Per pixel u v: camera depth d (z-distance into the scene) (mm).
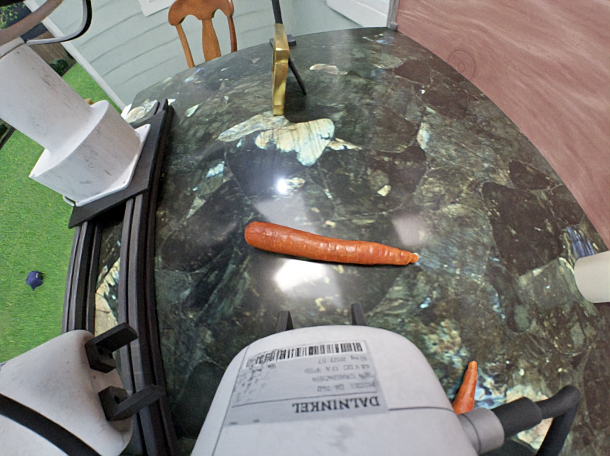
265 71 349
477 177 215
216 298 189
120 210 248
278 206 222
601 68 112
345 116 270
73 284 175
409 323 164
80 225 211
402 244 193
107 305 192
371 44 376
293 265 196
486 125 251
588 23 104
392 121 261
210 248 210
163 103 299
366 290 180
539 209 189
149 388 71
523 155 224
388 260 174
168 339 174
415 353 51
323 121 269
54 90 121
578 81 139
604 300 121
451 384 137
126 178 215
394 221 203
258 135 269
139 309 163
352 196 218
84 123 161
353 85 303
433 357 149
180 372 161
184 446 130
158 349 167
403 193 215
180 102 343
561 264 159
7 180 2207
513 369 131
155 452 106
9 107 95
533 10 147
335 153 244
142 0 1060
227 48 1750
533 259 168
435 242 190
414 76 310
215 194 237
